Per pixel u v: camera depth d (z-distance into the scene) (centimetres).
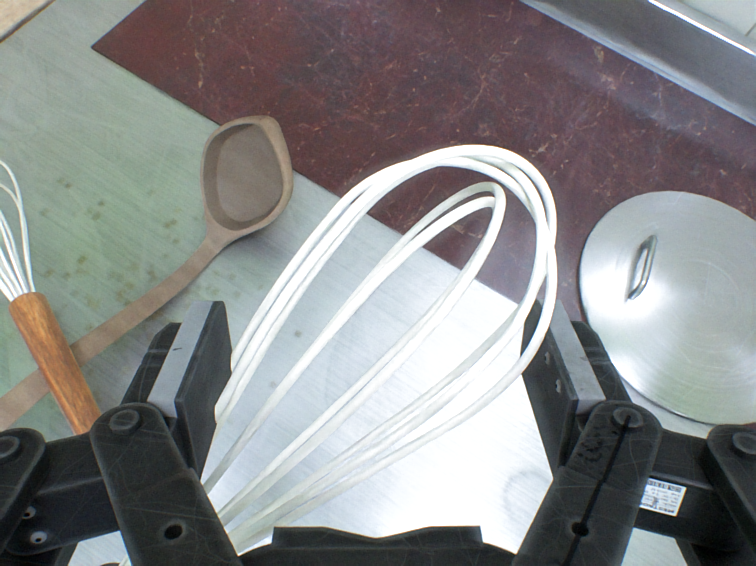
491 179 53.8
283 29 58.2
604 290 49.9
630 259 51.3
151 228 48.7
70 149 50.8
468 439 44.6
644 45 60.6
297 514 14.9
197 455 12.7
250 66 56.0
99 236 47.9
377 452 13.4
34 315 38.7
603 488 9.3
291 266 15.4
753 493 9.8
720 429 11.0
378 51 58.4
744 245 53.2
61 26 55.9
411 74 57.7
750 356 48.8
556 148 56.0
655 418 11.2
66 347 38.2
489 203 13.8
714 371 48.0
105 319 45.3
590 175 55.1
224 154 47.1
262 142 45.5
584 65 60.5
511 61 59.7
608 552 8.3
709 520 10.8
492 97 57.6
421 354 46.8
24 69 53.5
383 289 48.7
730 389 47.6
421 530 9.4
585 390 12.0
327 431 12.9
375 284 12.3
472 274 12.4
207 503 9.0
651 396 46.7
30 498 10.2
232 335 45.8
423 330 12.3
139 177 50.4
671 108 59.5
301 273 13.1
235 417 43.4
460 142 55.1
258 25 58.1
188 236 48.7
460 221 51.7
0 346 43.7
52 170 49.8
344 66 57.2
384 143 54.1
